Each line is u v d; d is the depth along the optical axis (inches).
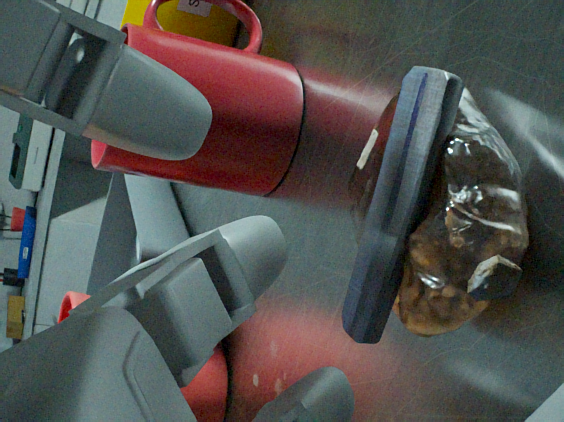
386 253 6.59
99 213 81.69
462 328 7.41
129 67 5.07
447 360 7.56
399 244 6.46
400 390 8.32
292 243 11.95
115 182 21.59
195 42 11.76
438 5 8.65
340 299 10.11
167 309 5.02
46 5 4.29
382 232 6.72
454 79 6.03
